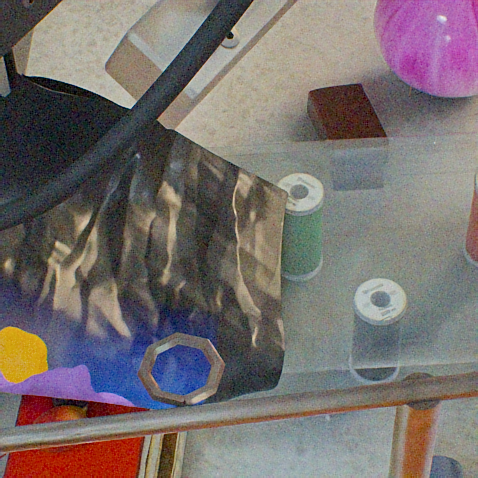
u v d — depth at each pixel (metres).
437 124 0.738
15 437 0.220
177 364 0.544
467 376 0.224
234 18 0.331
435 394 0.223
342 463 0.625
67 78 0.765
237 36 0.362
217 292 0.572
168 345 0.230
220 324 0.556
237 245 0.596
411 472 0.240
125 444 0.571
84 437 0.220
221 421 0.221
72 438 0.220
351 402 0.222
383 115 0.743
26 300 0.544
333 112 0.722
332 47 0.772
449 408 0.640
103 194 0.575
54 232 0.562
